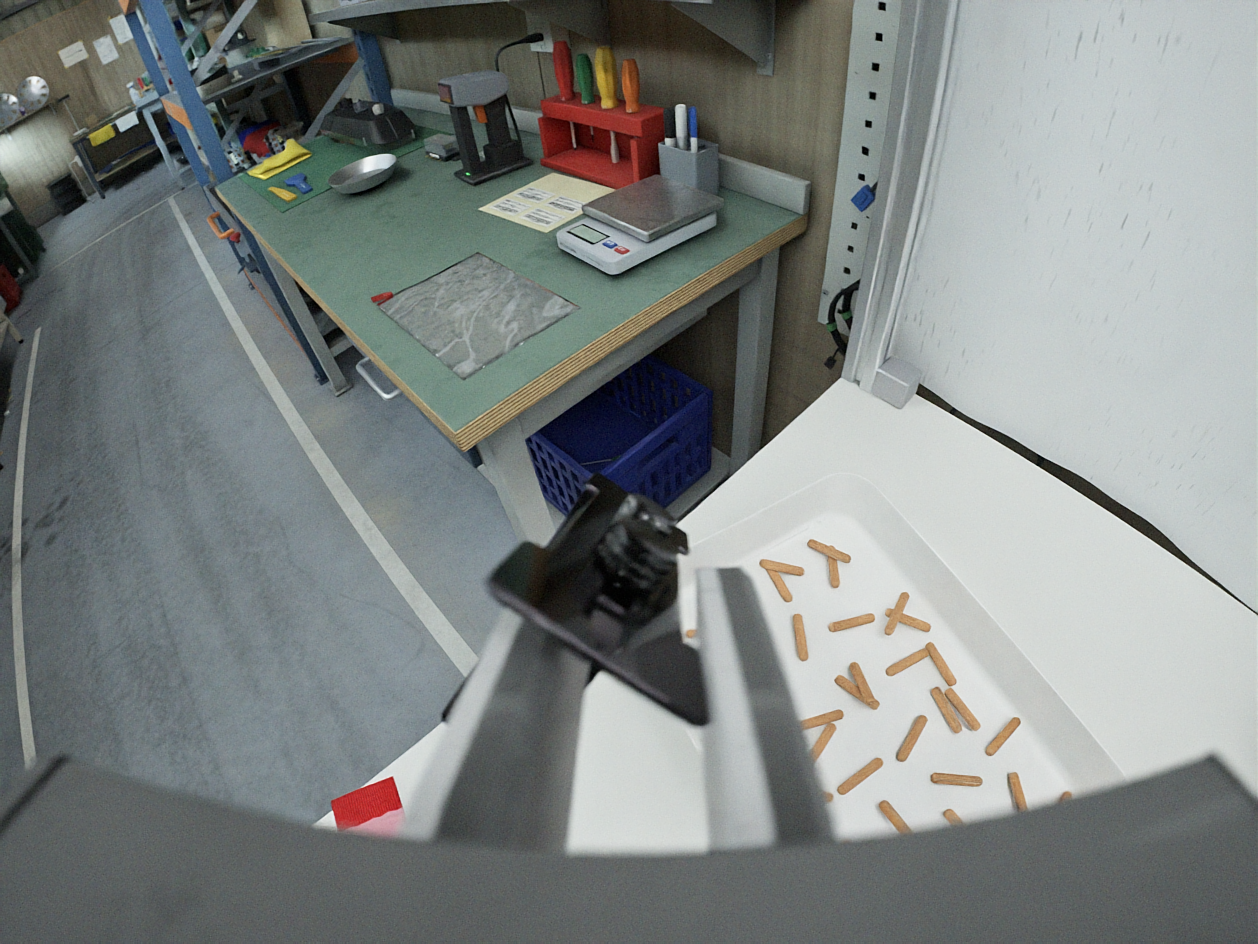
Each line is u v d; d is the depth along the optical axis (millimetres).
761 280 888
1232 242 302
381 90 1516
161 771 1054
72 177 4780
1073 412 493
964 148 432
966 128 419
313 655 1259
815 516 515
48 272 3473
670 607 96
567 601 72
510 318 686
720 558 482
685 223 733
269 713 1161
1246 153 262
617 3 817
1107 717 371
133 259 3152
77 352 2412
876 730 394
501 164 1002
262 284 2236
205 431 1831
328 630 1302
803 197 791
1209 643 390
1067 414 500
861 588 473
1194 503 427
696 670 77
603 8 838
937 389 613
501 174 997
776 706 56
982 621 400
